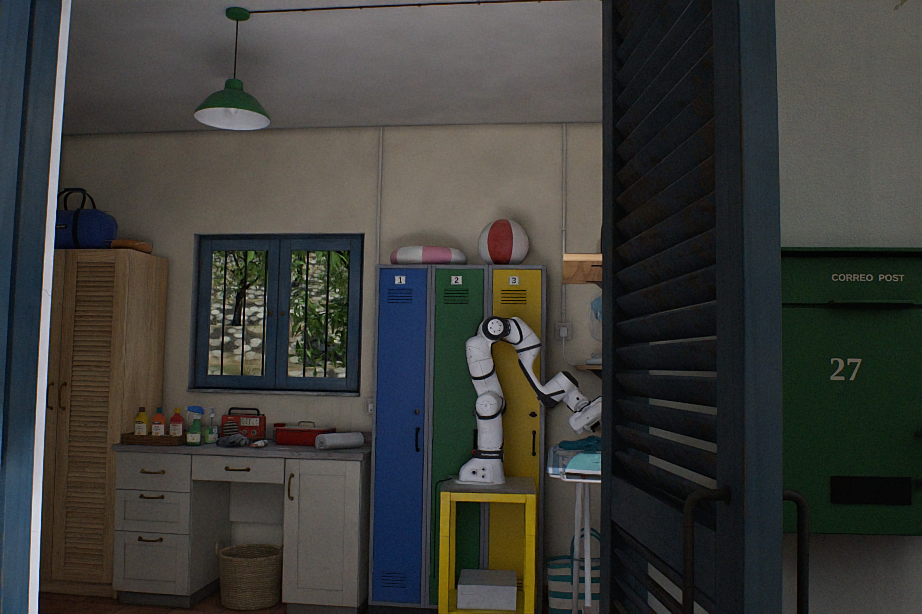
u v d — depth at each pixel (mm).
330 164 4490
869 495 995
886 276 1014
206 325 4550
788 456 1013
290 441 4137
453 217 4380
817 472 1007
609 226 1133
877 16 1163
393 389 3920
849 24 1167
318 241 4506
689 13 828
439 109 4153
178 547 3892
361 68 3588
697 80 813
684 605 671
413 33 3196
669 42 899
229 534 4380
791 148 1164
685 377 817
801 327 1023
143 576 3912
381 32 3190
